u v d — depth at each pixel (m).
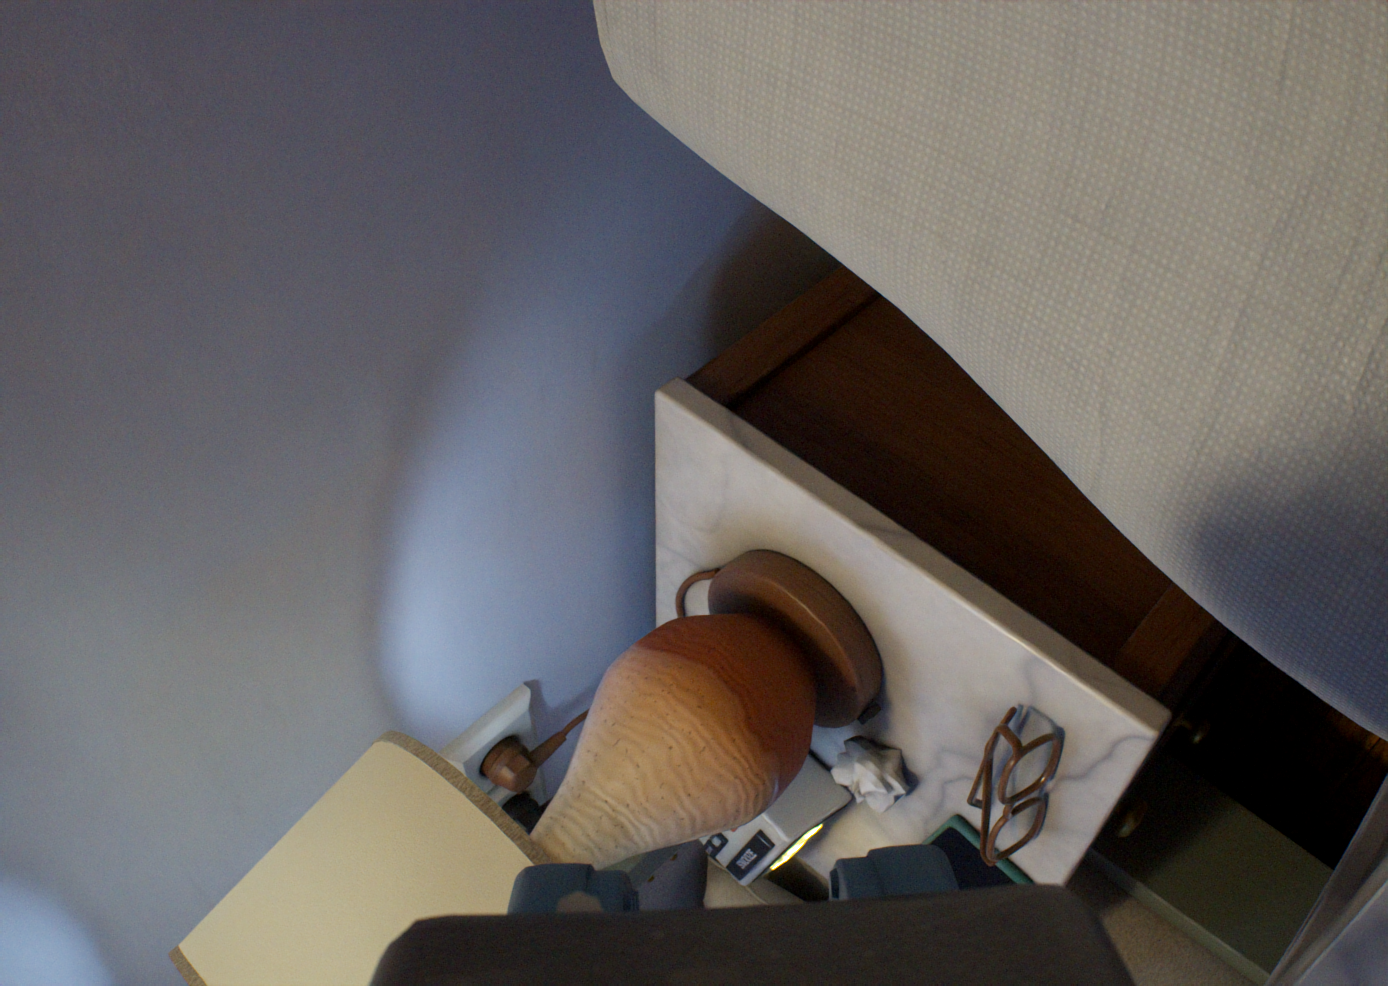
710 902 1.201
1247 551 0.144
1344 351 0.123
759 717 0.718
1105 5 0.124
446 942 0.050
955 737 0.766
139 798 0.651
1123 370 0.144
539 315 0.705
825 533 0.741
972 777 0.779
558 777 1.066
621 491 0.883
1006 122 0.141
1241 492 0.140
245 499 0.602
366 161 0.544
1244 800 1.516
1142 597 0.708
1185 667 0.698
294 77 0.487
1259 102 0.117
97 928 0.676
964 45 0.140
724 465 0.776
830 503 0.729
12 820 0.574
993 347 0.159
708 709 0.709
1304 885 1.072
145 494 0.547
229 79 0.462
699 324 0.840
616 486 0.874
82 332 0.472
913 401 0.806
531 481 0.790
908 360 0.830
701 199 0.762
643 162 0.698
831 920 0.051
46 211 0.427
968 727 0.750
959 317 0.161
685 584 0.889
